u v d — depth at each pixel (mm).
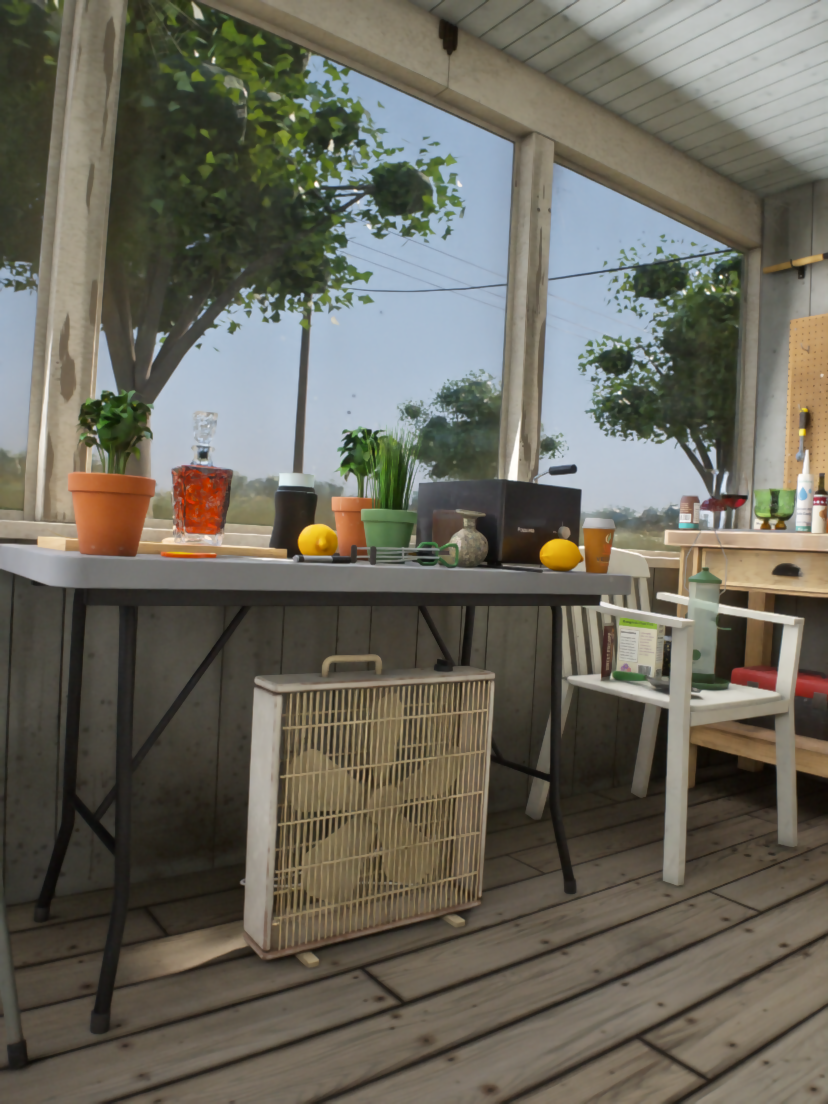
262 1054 1172
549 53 2294
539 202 2415
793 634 2192
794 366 2984
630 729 2725
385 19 2057
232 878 1801
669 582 2823
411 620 2158
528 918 1685
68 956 1409
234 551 1505
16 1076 1075
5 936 1150
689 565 2713
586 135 2523
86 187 1641
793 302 3018
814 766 2352
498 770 2366
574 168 2583
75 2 1658
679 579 2744
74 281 1636
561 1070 1173
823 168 2848
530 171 2401
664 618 1939
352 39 2000
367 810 1533
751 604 3001
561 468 1818
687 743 1918
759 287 3158
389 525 1660
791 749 2177
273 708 1422
